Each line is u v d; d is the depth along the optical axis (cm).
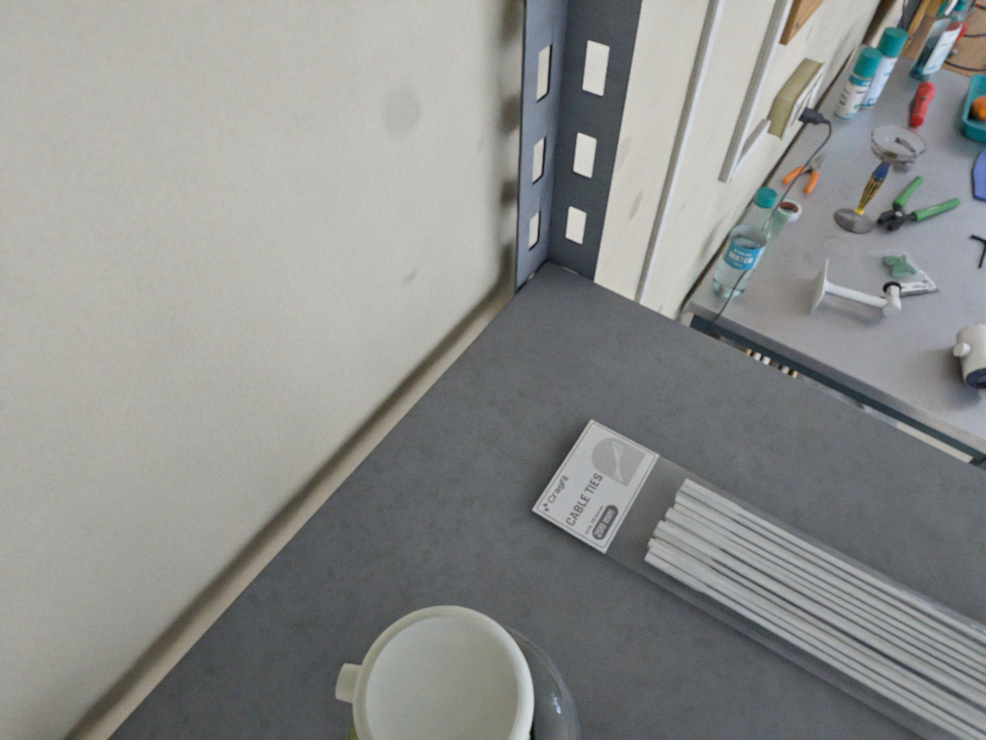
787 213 123.9
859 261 117.9
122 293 18.1
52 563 20.5
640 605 27.6
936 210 124.7
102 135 15.5
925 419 98.4
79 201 15.8
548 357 36.1
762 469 31.6
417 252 30.9
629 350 36.3
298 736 24.7
